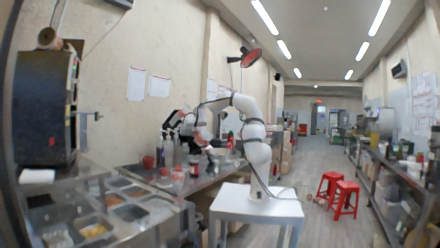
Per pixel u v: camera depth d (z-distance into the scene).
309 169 4.325
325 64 4.683
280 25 2.839
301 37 3.202
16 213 0.556
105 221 0.617
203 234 1.312
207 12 2.539
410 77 2.126
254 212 0.837
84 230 0.529
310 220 1.991
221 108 1.157
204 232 1.326
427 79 1.602
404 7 1.435
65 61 0.597
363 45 2.964
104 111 1.383
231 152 1.932
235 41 3.437
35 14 0.640
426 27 1.402
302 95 12.642
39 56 0.527
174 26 2.024
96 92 1.305
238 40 3.551
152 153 1.874
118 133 1.514
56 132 0.592
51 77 0.569
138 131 1.711
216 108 1.161
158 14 1.788
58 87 0.590
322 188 3.031
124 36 1.475
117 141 1.505
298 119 12.776
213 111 1.180
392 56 2.879
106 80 1.378
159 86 1.919
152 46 1.782
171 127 1.893
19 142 0.492
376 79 4.195
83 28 1.119
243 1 2.230
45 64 0.548
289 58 4.592
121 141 1.543
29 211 0.465
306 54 4.116
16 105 0.482
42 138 0.556
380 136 2.905
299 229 0.774
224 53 3.092
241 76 3.716
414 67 1.973
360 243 1.344
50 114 0.576
